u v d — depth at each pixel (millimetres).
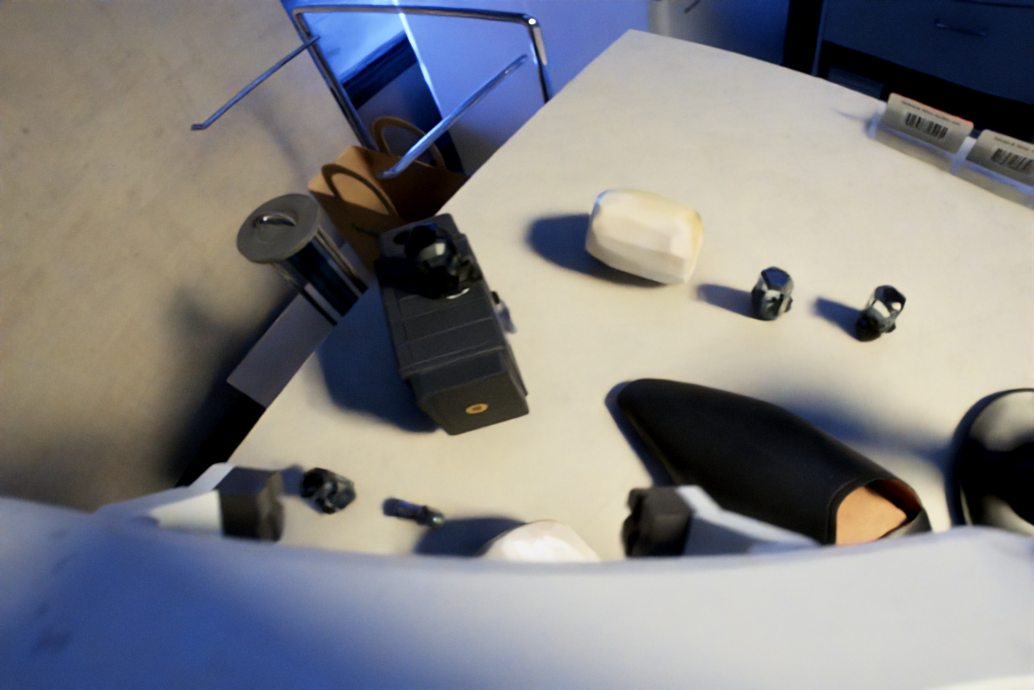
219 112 641
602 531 359
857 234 425
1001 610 56
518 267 463
